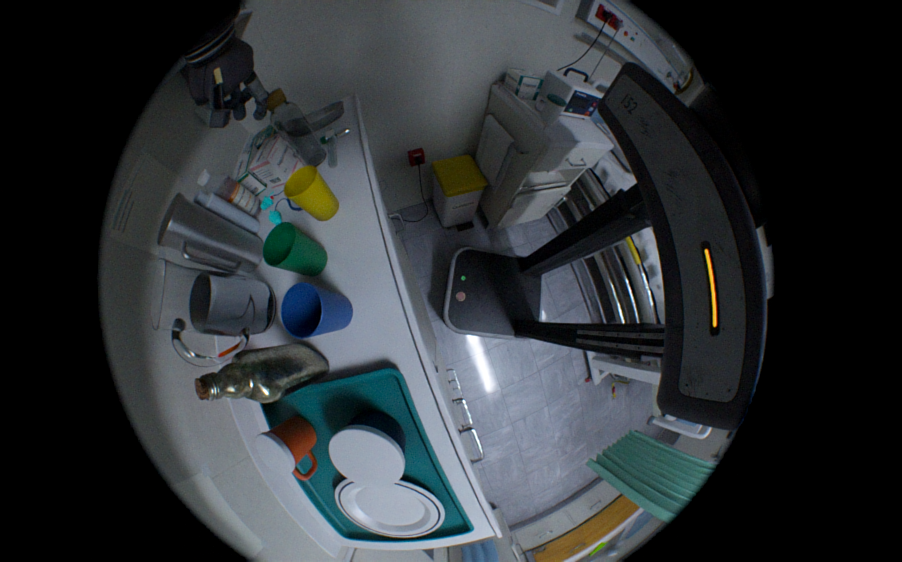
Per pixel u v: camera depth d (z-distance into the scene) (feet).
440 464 0.664
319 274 0.950
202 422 0.347
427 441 0.696
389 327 0.890
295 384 0.543
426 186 3.710
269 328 0.874
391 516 0.578
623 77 0.200
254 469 0.474
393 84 1.471
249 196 0.915
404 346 0.870
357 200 1.055
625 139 0.309
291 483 0.610
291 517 0.395
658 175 0.226
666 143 0.169
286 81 0.904
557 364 3.395
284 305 0.614
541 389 3.281
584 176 2.620
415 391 0.820
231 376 0.325
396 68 1.278
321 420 0.756
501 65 1.398
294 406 0.765
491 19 0.762
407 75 1.401
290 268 0.719
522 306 2.876
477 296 2.916
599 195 2.483
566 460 2.763
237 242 0.749
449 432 0.736
